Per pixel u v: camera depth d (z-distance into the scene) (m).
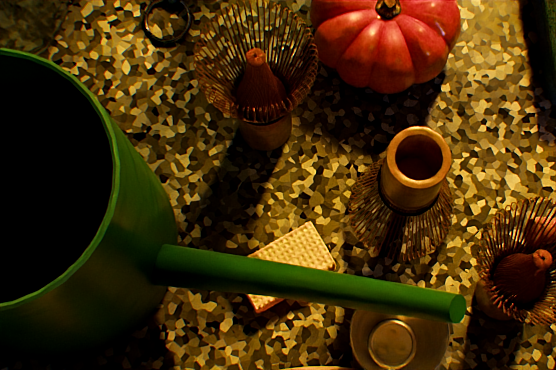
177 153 0.599
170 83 0.608
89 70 0.608
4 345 0.524
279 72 0.555
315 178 0.599
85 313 0.485
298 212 0.594
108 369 0.570
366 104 0.611
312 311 0.582
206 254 0.511
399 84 0.579
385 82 0.576
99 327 0.519
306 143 0.604
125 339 0.574
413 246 0.593
